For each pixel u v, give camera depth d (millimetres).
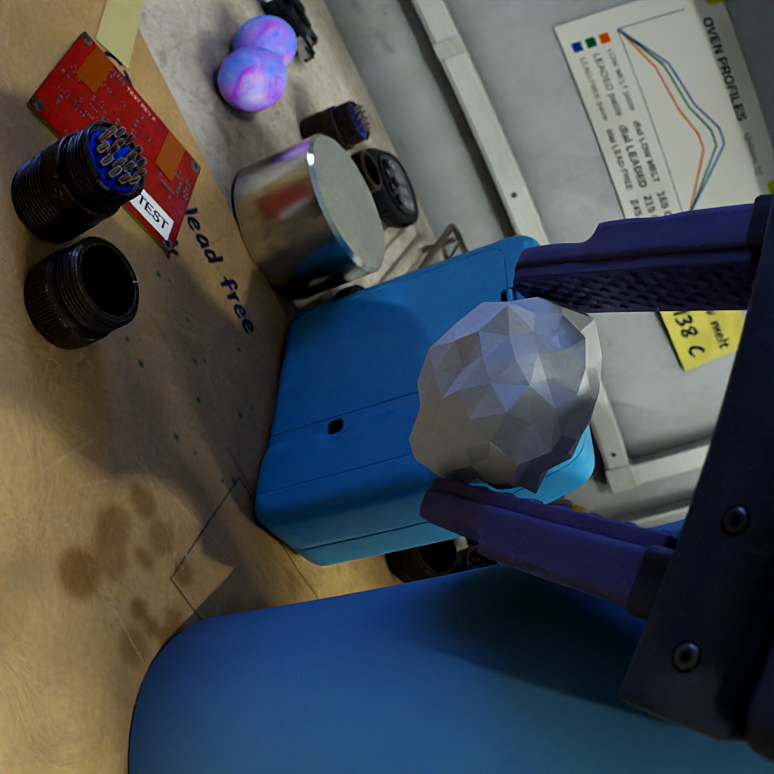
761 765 122
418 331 305
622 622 152
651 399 708
